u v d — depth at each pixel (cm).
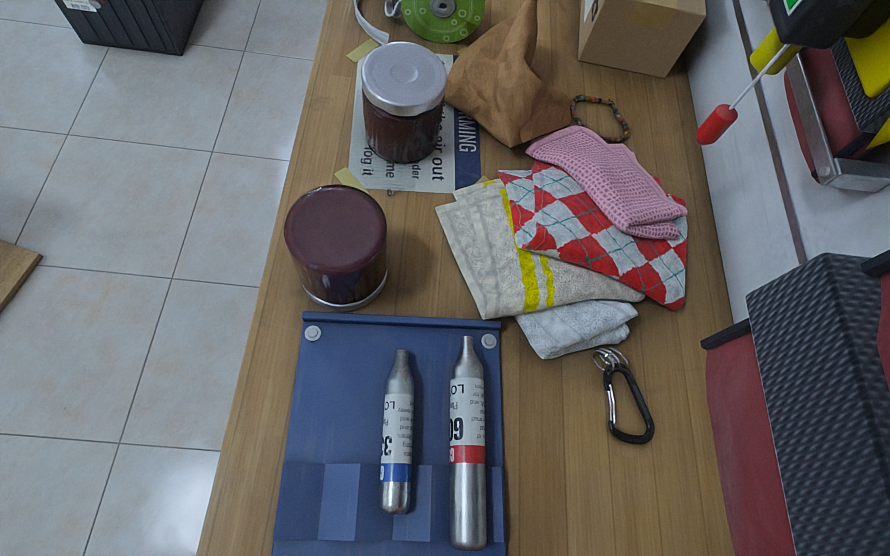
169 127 160.7
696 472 45.2
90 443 121.4
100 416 124.1
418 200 53.8
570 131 59.2
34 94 160.3
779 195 46.9
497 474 41.8
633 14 57.9
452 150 56.9
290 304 47.5
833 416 17.0
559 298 45.2
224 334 135.6
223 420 126.8
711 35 61.2
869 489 15.5
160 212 148.2
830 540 16.6
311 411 43.2
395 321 46.3
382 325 47.0
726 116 39.6
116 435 122.7
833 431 16.9
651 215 49.6
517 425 45.2
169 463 121.5
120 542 113.9
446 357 46.4
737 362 24.4
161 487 119.2
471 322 47.0
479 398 42.4
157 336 133.5
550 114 57.1
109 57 169.5
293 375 44.9
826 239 41.0
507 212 49.9
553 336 45.6
